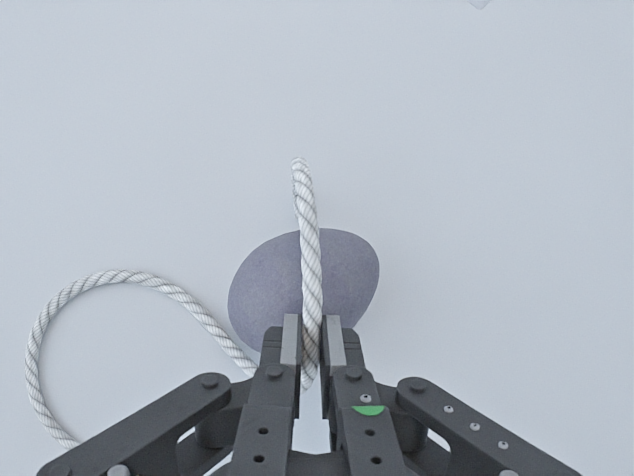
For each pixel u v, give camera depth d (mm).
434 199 268
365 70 276
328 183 260
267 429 102
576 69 302
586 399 260
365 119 270
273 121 262
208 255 244
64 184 239
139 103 253
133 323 232
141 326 233
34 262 230
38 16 253
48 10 255
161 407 113
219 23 269
